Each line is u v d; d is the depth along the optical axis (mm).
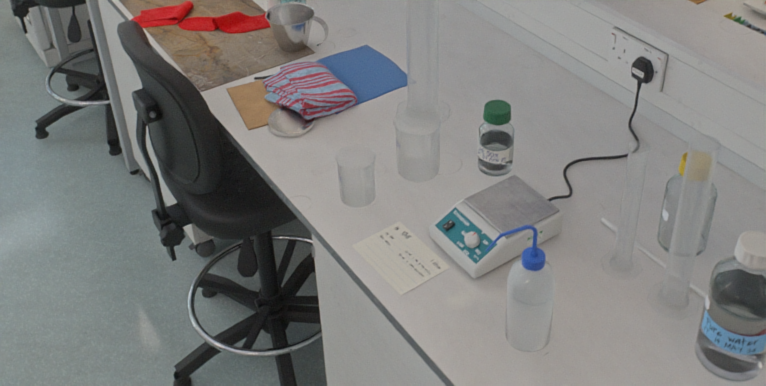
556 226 1502
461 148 1751
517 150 1744
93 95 3300
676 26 1710
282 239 2581
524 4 2065
